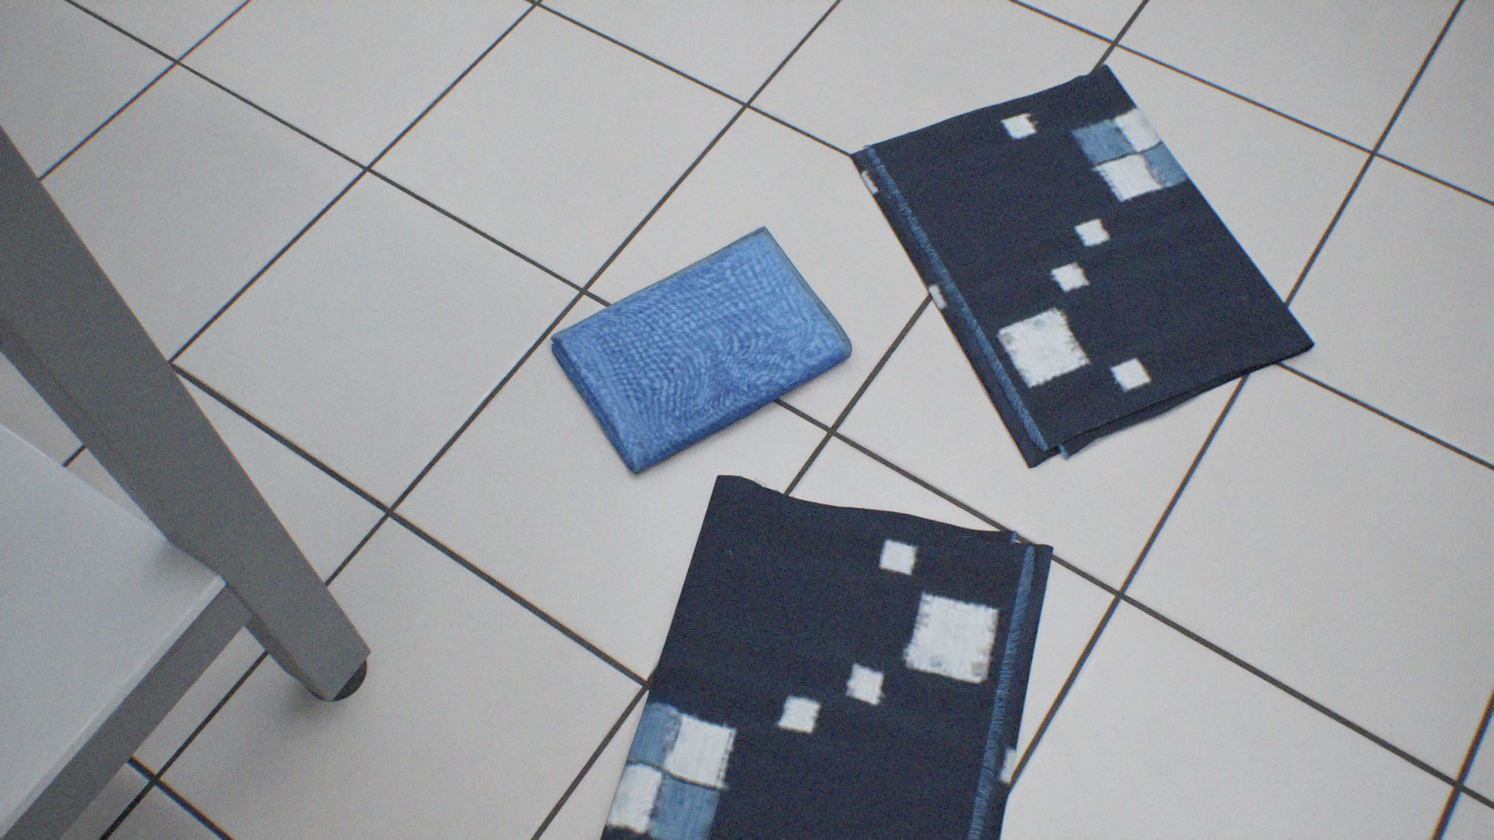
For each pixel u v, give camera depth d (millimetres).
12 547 771
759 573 991
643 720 937
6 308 544
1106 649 959
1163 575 985
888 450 1047
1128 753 921
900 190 1166
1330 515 1003
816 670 949
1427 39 1239
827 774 911
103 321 593
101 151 1239
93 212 1203
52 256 552
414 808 922
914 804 902
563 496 1039
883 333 1102
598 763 933
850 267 1137
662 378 1066
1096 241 1127
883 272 1133
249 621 847
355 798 928
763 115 1229
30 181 526
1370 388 1056
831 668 949
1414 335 1079
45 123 1260
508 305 1132
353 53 1289
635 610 989
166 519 712
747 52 1268
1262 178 1166
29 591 757
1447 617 960
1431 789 900
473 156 1217
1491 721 922
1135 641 961
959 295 1108
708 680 952
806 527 1008
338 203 1196
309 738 951
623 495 1037
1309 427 1041
